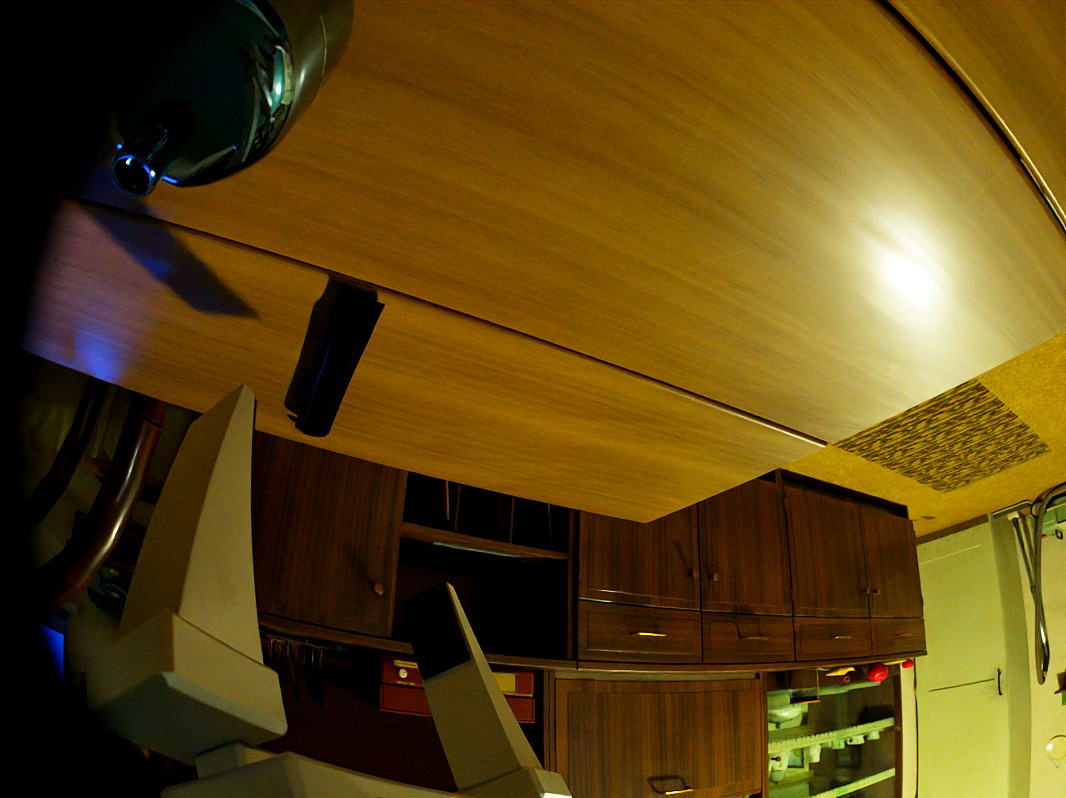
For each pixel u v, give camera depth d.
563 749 1.489
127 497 0.264
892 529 2.604
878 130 0.109
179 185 0.069
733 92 0.103
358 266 0.145
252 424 0.110
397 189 0.122
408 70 0.092
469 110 0.104
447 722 0.163
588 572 1.595
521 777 0.148
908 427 1.971
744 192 0.128
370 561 1.246
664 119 0.109
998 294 0.157
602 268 0.153
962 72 0.090
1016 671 2.693
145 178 0.061
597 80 0.100
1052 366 1.584
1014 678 2.651
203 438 0.099
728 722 1.854
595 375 0.202
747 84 0.101
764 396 0.217
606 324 0.176
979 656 2.790
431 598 0.191
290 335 0.171
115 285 0.130
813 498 2.312
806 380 0.207
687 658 1.674
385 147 0.110
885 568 2.459
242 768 0.055
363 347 0.172
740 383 0.208
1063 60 0.079
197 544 0.070
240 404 0.107
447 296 0.160
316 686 1.204
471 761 0.154
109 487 0.254
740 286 0.160
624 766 1.570
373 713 1.467
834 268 0.152
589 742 1.543
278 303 0.155
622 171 0.123
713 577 1.817
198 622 0.061
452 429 0.238
